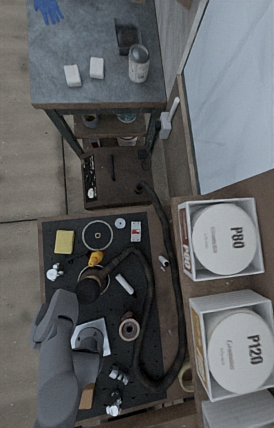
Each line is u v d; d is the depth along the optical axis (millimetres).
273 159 639
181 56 547
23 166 1474
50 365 307
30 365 1324
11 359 1312
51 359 316
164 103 750
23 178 1464
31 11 707
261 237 291
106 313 620
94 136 1077
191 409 620
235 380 252
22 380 1307
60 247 604
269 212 269
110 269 589
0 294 1350
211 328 265
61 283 612
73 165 1529
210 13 939
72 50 712
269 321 280
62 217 640
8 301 1351
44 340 359
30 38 694
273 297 278
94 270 594
